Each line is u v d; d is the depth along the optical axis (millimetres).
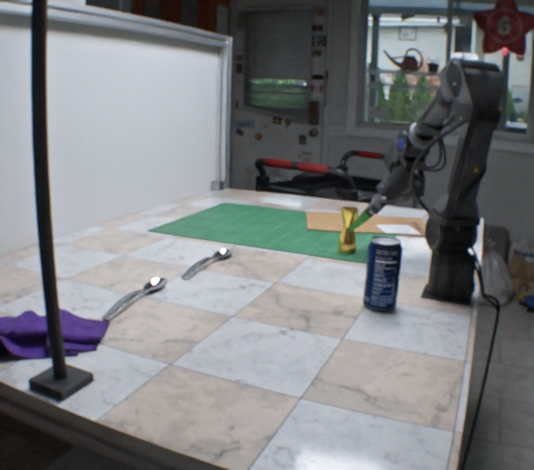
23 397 599
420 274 1085
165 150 1676
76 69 1246
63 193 1280
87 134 1328
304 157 4284
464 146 810
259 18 4103
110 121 1404
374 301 878
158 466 545
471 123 795
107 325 790
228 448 518
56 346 596
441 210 894
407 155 1080
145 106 1540
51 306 581
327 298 940
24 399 599
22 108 1109
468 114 795
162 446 517
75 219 1336
